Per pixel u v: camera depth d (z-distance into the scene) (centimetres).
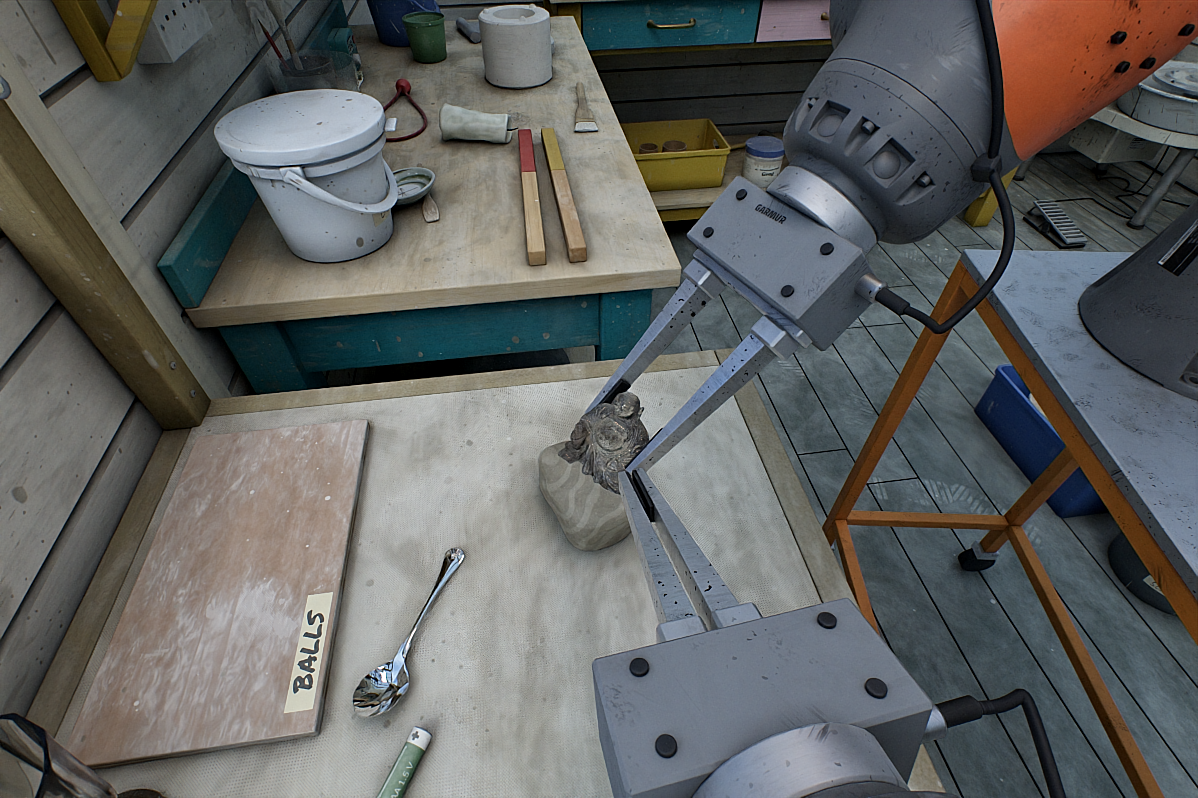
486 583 50.3
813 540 53.3
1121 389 61.4
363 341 80.5
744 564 51.4
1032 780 108.7
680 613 22.5
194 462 57.9
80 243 48.5
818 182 28.9
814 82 29.5
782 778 15.0
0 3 48.3
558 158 91.2
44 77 52.1
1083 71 24.9
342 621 48.0
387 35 136.1
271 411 64.2
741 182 32.9
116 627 46.6
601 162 95.2
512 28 110.2
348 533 52.5
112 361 55.4
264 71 100.0
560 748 41.6
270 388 81.6
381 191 74.0
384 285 71.9
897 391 97.8
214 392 73.9
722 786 15.6
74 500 50.5
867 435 166.5
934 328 26.3
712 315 204.5
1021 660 123.6
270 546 51.5
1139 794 91.6
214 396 73.8
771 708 17.5
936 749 112.3
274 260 75.8
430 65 128.7
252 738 41.1
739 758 15.8
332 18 136.6
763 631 19.9
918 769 40.9
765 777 15.1
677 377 67.7
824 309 29.0
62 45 54.6
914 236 29.7
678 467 58.8
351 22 162.2
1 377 45.2
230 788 40.0
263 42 100.8
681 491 56.8
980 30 24.5
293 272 73.9
